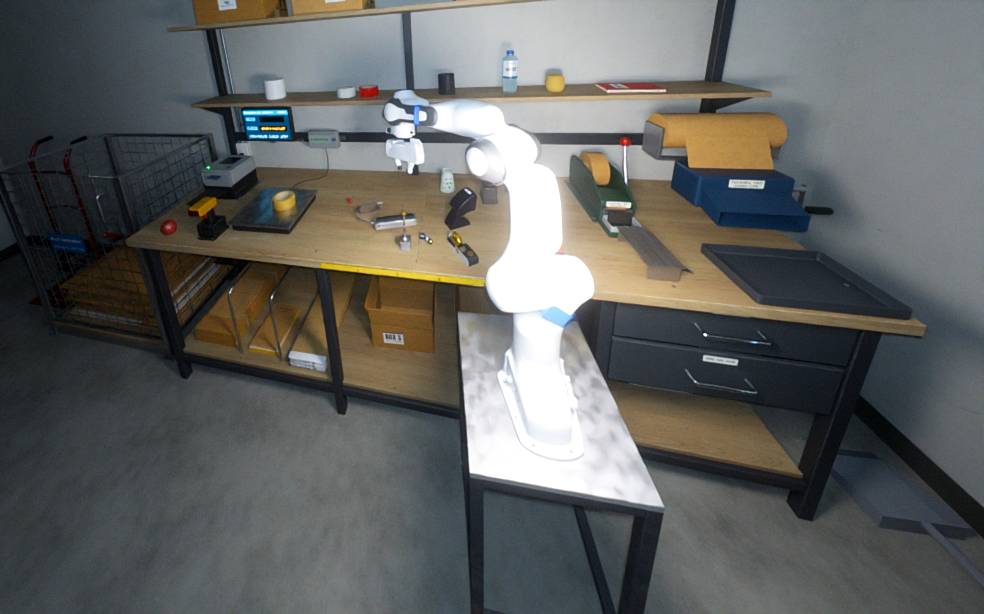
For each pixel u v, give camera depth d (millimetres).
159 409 1504
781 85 1361
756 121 1152
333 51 1780
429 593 963
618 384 1313
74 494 1238
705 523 1053
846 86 1299
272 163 2065
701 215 1269
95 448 1375
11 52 2348
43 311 2127
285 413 1449
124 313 1850
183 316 1902
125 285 1881
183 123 2149
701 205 1130
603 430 725
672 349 1002
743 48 1359
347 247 1244
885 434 1204
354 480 1217
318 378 1432
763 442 1108
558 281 709
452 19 1596
